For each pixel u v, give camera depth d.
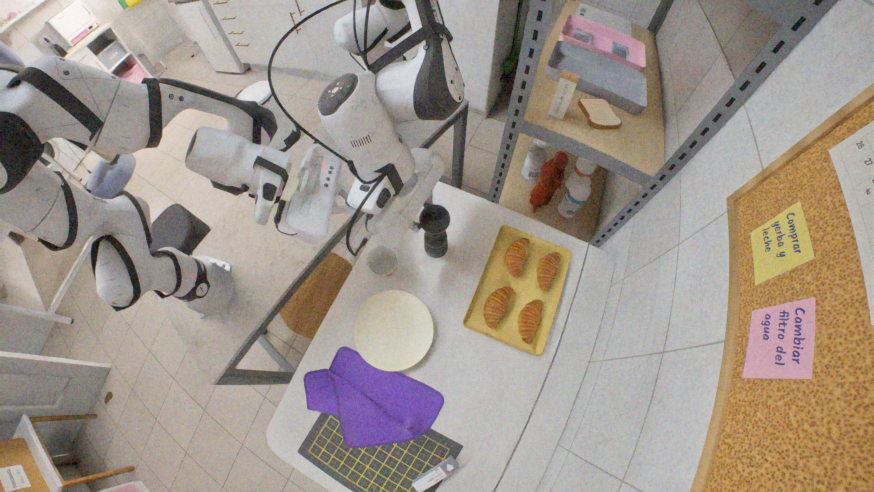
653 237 0.536
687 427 0.246
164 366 1.279
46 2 1.267
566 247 0.713
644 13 1.061
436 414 0.576
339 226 0.812
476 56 1.435
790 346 0.155
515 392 0.589
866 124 0.115
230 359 0.672
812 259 0.157
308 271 0.796
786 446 0.122
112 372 1.242
